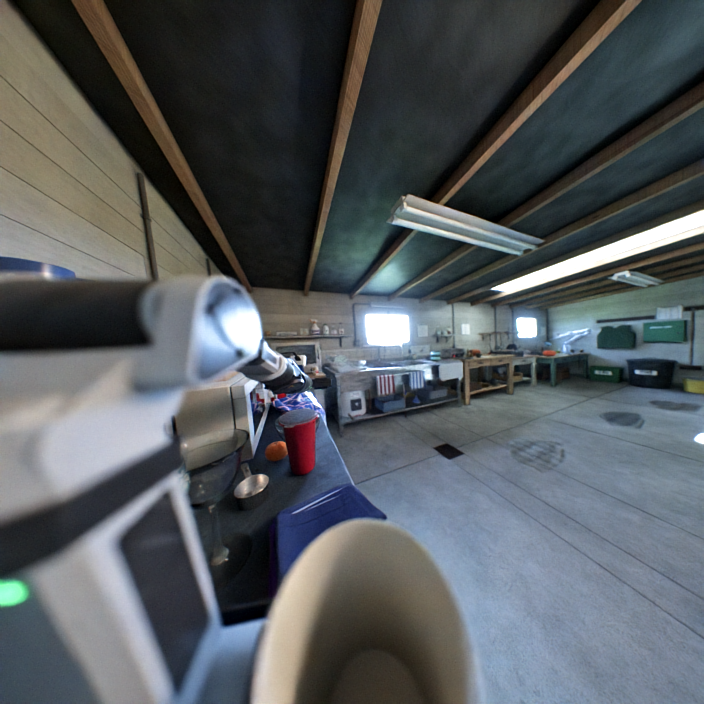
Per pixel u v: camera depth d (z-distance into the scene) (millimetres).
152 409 69
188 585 78
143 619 61
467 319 3360
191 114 622
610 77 609
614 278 2184
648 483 1126
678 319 2952
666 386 2931
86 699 52
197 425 403
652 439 1582
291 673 75
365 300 2553
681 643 546
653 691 475
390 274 1966
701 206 1202
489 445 1596
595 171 873
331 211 1073
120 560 56
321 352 2334
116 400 58
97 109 594
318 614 95
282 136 701
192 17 451
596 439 1618
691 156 902
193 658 77
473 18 481
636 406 2298
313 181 886
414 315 2890
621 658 525
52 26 450
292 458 389
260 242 1298
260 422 583
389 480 1240
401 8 460
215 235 1107
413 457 1475
